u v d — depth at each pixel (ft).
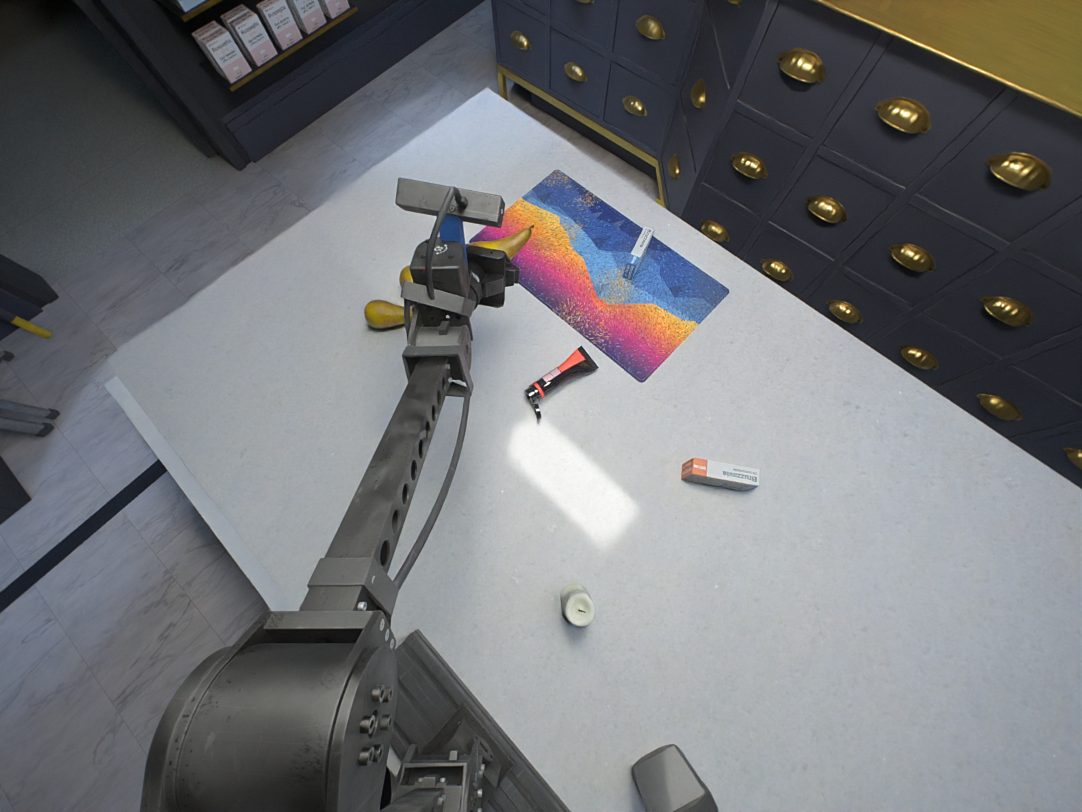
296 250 3.183
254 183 6.454
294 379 2.836
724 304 2.956
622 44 4.830
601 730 2.158
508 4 5.455
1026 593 2.324
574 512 2.514
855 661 2.235
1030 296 3.156
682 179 4.748
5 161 6.701
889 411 2.678
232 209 6.296
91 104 7.089
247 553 2.486
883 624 2.289
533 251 3.132
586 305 2.972
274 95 6.233
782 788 2.067
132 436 5.165
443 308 1.672
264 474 2.628
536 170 3.393
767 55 3.169
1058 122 2.465
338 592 0.809
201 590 4.575
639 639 2.288
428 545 2.470
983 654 2.234
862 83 2.913
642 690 2.211
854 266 3.882
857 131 3.134
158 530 4.791
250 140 6.341
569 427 2.687
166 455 2.691
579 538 2.465
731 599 2.343
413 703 2.118
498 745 2.021
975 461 2.564
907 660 2.232
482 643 2.298
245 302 3.042
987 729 2.128
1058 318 3.139
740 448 2.620
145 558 4.695
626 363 2.820
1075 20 2.121
